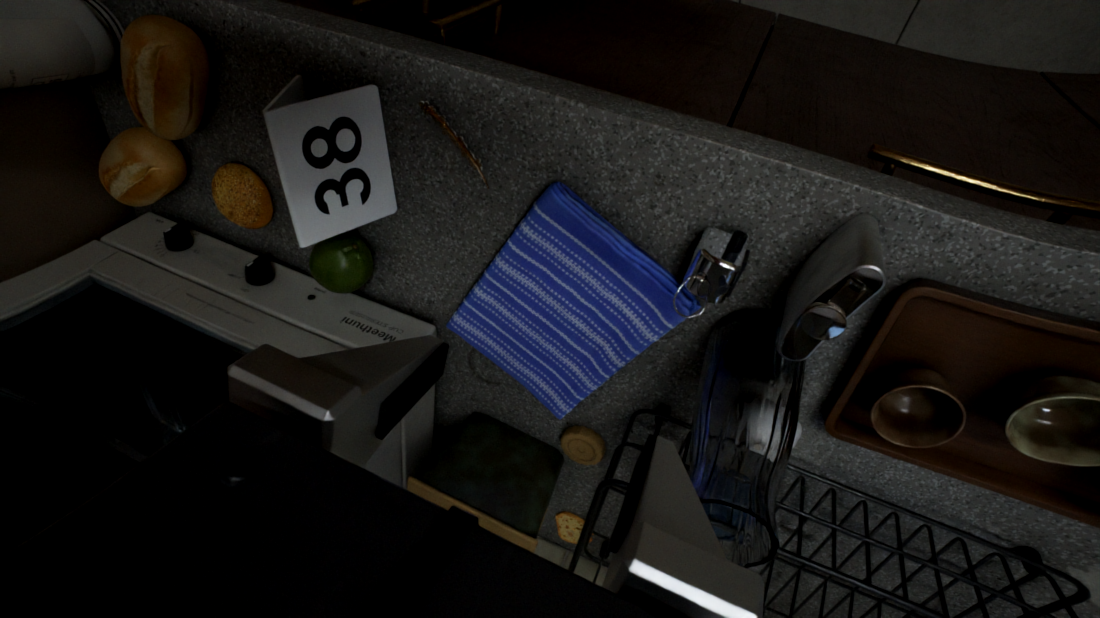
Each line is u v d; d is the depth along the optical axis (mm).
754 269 492
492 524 632
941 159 602
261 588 84
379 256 653
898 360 483
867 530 525
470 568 95
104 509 87
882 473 562
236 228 719
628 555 105
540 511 662
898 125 661
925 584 625
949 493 546
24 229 674
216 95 608
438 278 638
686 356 571
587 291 556
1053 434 448
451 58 501
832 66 803
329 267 607
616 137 472
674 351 573
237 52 566
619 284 536
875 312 474
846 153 573
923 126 672
